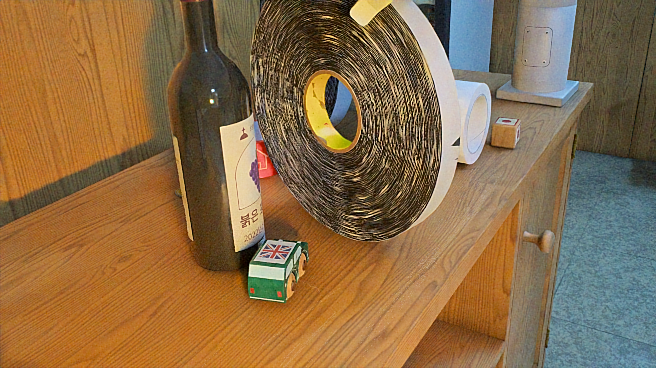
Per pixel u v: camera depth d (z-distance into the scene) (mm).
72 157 952
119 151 1030
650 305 1725
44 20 869
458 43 2396
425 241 630
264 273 528
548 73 1010
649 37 2452
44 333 518
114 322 528
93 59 951
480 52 2653
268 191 756
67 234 677
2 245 660
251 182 569
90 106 963
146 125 1070
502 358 966
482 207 693
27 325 529
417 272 579
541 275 1185
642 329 1633
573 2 972
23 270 612
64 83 915
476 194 724
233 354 484
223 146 535
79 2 911
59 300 562
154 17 1039
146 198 753
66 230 685
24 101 866
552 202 1131
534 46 999
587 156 2710
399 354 489
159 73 1073
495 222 679
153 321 527
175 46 1093
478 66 2666
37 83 878
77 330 520
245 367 469
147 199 750
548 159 968
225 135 532
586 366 1515
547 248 887
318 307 535
